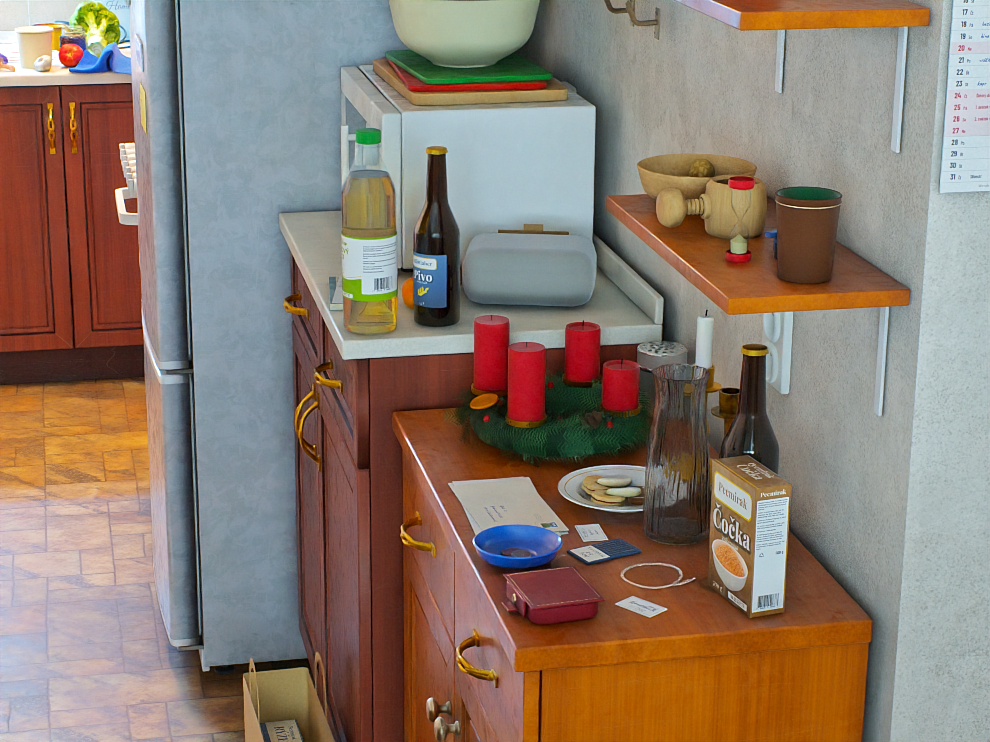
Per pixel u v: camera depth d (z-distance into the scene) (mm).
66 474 4971
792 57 2477
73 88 5391
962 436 2199
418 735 2979
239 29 3568
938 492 2213
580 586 2286
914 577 2238
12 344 5557
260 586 3880
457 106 3210
